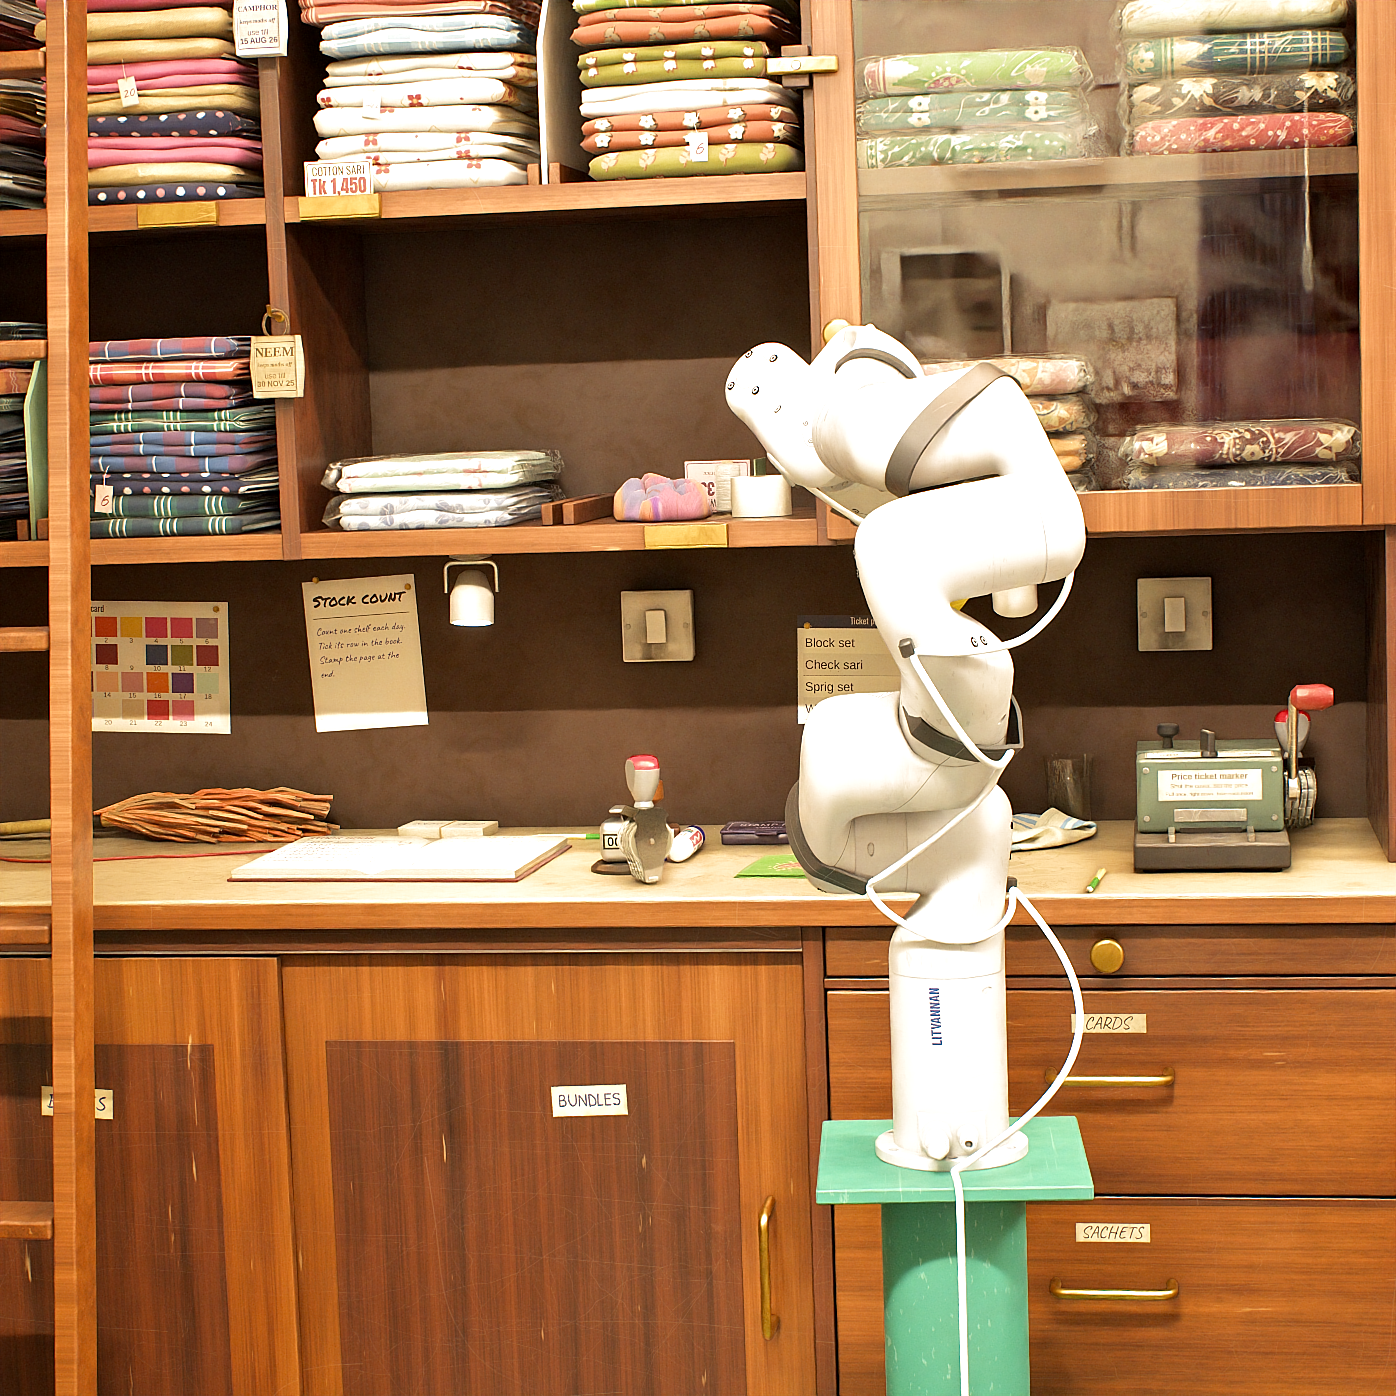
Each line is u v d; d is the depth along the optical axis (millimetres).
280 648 3259
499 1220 2863
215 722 3280
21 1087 2909
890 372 2350
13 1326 2939
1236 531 2792
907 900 2718
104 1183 2906
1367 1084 2691
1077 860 2881
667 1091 2821
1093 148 3054
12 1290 2935
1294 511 2761
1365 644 3062
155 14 2921
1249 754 2835
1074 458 2837
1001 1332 2344
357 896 2822
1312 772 3013
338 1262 2895
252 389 3035
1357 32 2704
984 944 2321
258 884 2913
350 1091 2873
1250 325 3048
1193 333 3059
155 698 3288
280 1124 2871
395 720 3246
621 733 3207
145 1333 2917
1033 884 2754
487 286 3175
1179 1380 2751
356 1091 2872
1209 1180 2725
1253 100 2758
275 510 3116
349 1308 2899
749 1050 2805
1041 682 3127
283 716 3267
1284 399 3051
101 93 2957
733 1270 2831
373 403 3210
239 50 2867
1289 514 2763
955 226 3086
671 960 2807
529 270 3166
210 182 2936
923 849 2280
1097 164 2774
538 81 2871
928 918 2320
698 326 3144
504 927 2787
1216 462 2805
